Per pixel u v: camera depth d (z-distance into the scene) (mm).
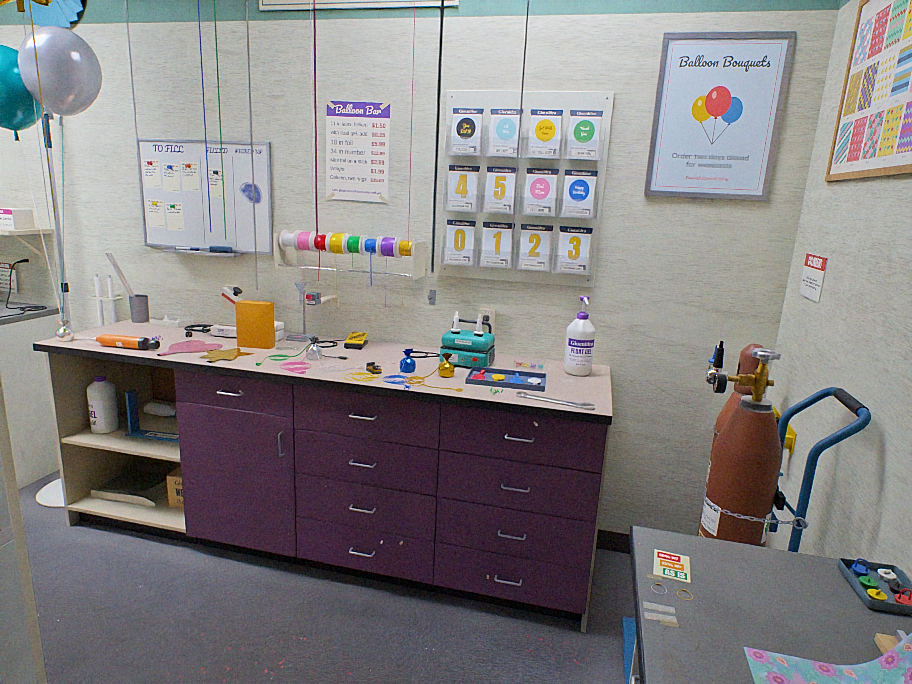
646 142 2344
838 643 1088
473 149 2449
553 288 2564
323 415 2270
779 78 2181
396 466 2246
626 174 2389
